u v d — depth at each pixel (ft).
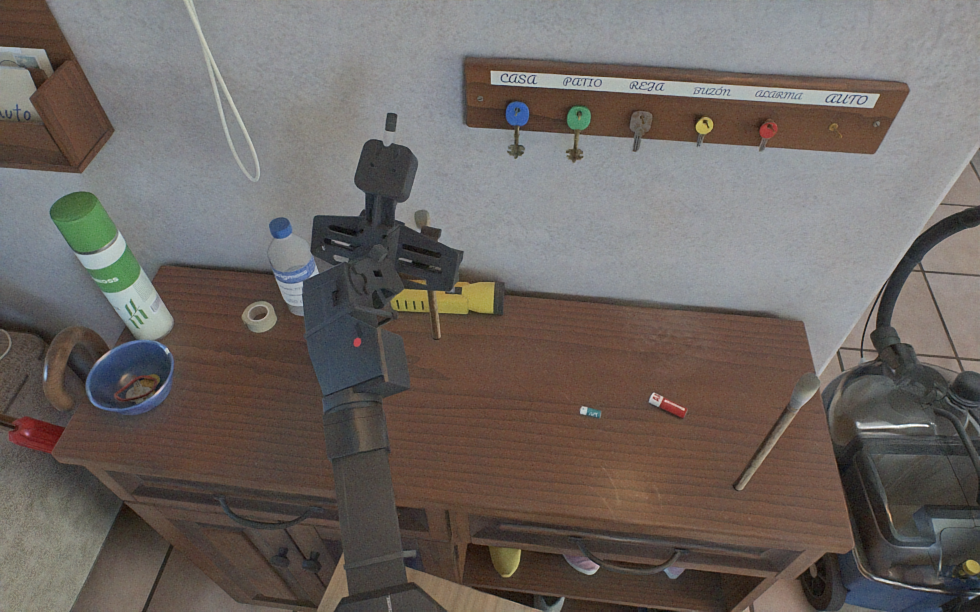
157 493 3.047
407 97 2.476
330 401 1.617
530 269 3.134
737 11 2.077
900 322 6.366
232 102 2.447
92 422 2.792
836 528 2.468
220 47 2.406
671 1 2.079
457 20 2.216
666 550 2.839
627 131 2.412
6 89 2.438
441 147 2.639
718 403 2.821
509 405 2.828
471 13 2.191
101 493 4.606
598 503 2.544
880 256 2.798
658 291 3.143
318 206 2.981
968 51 2.084
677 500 2.547
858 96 2.190
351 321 1.666
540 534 2.879
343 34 2.306
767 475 2.608
